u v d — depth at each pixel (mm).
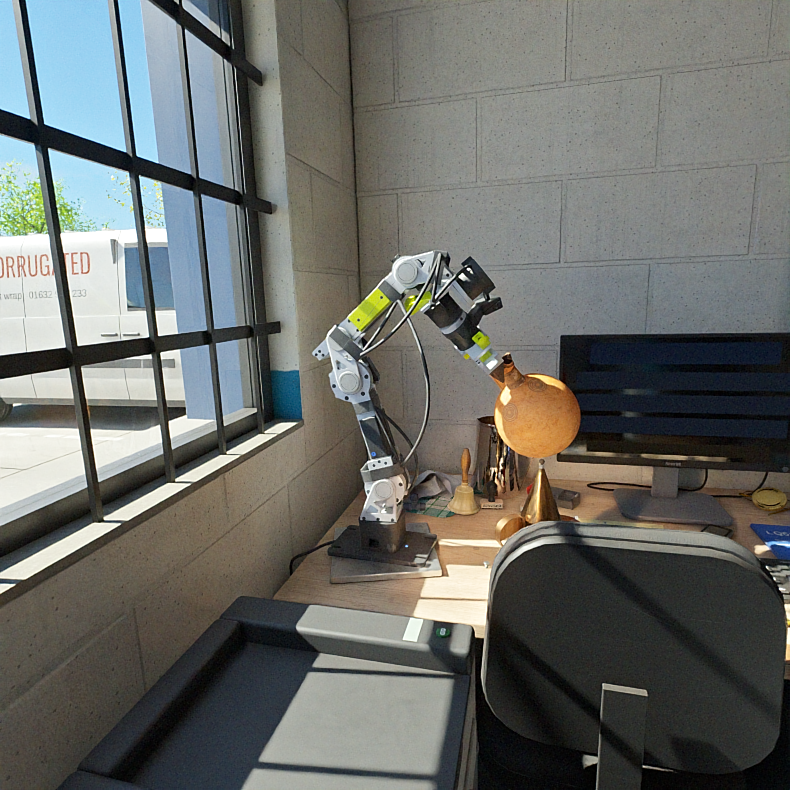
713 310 1317
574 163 1330
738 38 1196
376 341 1556
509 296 1435
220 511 850
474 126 1372
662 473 1292
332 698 610
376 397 1039
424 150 1414
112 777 492
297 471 1143
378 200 1472
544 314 1421
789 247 1251
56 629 554
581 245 1364
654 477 1301
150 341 738
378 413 998
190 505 773
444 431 1558
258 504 978
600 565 698
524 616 751
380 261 1505
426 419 914
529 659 769
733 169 1248
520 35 1304
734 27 1194
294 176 1096
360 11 1386
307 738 556
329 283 1300
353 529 1164
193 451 897
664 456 1238
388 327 1538
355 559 1045
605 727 741
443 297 937
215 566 841
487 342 947
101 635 614
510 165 1369
